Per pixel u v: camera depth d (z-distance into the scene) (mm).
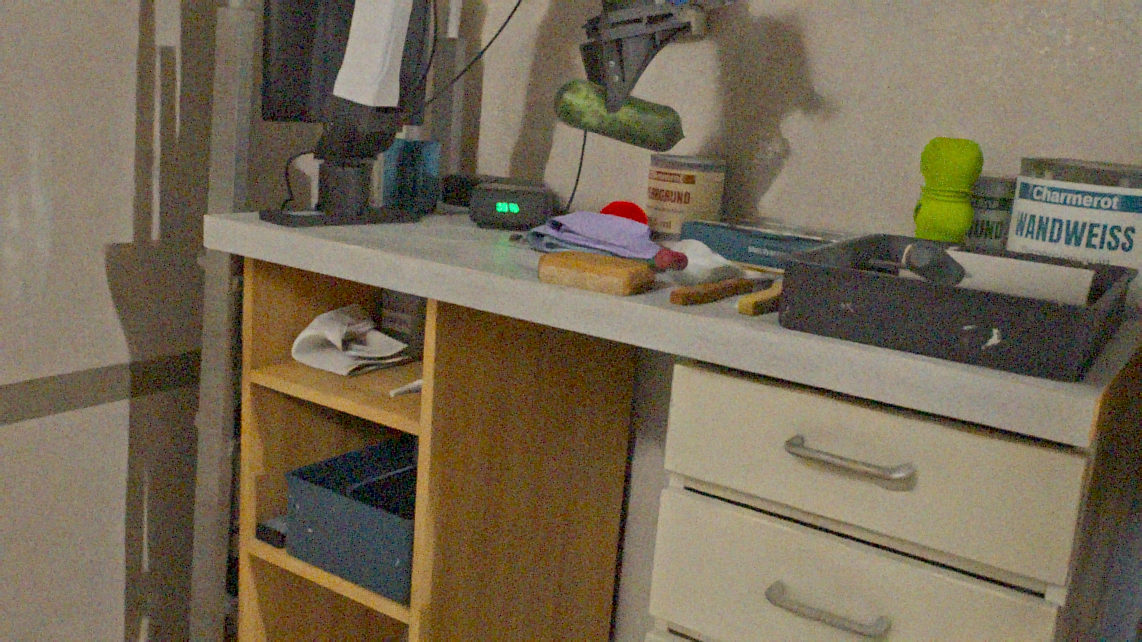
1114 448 944
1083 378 818
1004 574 874
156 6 1445
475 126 1721
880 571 912
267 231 1228
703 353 934
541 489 1430
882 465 899
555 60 1619
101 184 1427
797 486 945
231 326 1367
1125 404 952
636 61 1128
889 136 1355
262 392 1395
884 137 1359
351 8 1447
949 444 865
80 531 1499
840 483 922
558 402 1425
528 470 1395
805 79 1406
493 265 1103
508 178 1611
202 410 1402
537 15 1627
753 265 1222
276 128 1651
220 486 1405
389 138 1311
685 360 1007
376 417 1255
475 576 1340
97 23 1380
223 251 1346
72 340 1434
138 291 1504
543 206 1346
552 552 1485
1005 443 841
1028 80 1256
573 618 1570
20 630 1451
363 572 1310
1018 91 1264
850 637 936
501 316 1282
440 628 1298
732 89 1466
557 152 1640
